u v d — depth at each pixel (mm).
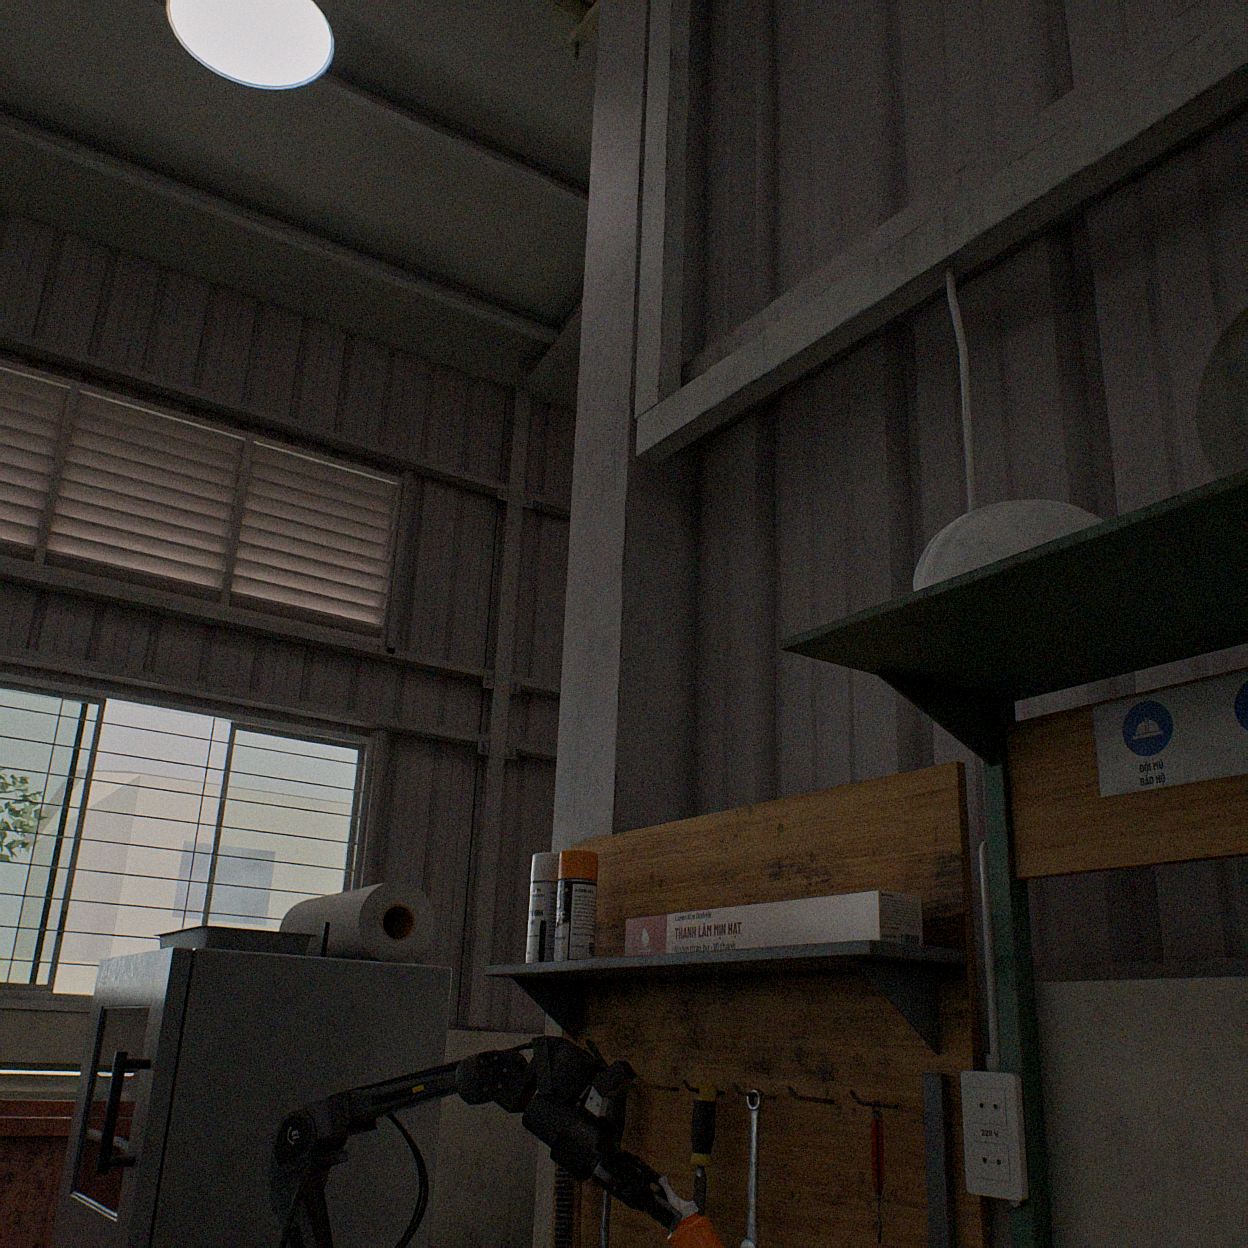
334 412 8780
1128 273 1668
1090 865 1304
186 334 8306
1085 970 1461
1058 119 1633
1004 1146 1297
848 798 1640
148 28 7001
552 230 8515
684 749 2264
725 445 2405
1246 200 1538
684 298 2568
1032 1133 1294
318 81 7179
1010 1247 1313
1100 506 1660
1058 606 1154
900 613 1189
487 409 9537
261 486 8248
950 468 1871
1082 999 1305
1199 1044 1189
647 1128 1849
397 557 8595
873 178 2187
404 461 8846
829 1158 1531
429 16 7153
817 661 2039
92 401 7742
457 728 8686
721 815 1862
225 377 8380
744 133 2594
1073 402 1717
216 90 7360
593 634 2333
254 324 8623
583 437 2543
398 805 8285
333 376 8851
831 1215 1509
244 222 7905
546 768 9009
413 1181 2369
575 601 2420
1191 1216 1160
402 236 8397
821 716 1998
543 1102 1473
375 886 2569
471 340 9251
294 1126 1552
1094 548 1023
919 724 1849
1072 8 1864
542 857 2083
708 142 2721
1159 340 1607
